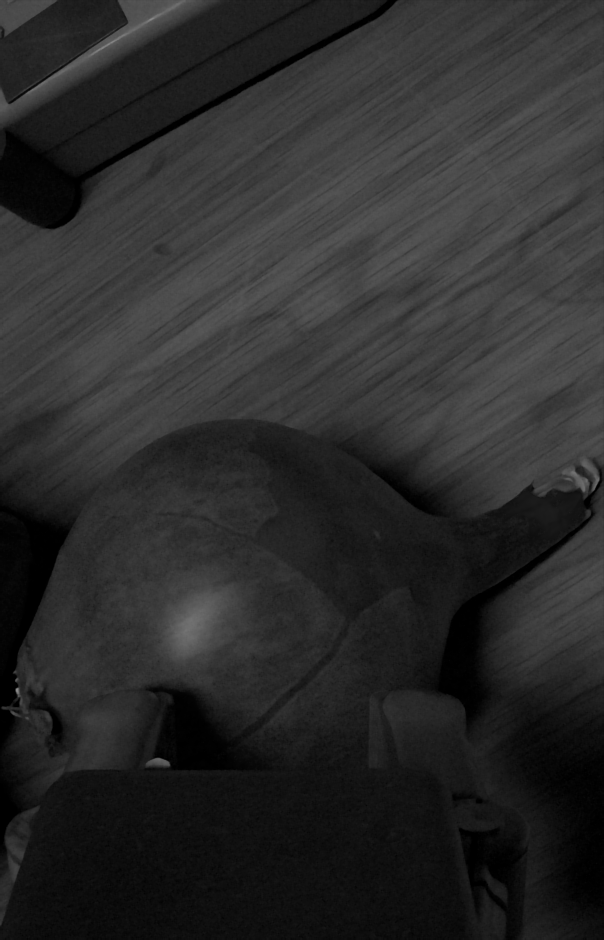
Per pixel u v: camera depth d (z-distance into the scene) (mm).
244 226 284
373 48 281
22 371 296
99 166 298
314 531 203
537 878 246
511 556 239
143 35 257
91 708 183
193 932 81
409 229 273
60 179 288
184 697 197
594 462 252
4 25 266
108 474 286
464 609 258
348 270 276
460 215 270
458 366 266
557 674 251
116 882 86
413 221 273
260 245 283
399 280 272
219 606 196
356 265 275
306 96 285
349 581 203
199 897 85
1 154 265
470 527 237
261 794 97
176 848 90
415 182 274
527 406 260
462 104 273
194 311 285
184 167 291
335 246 277
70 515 287
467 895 87
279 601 197
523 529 240
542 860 247
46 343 295
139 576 201
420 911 83
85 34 259
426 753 171
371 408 270
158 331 287
